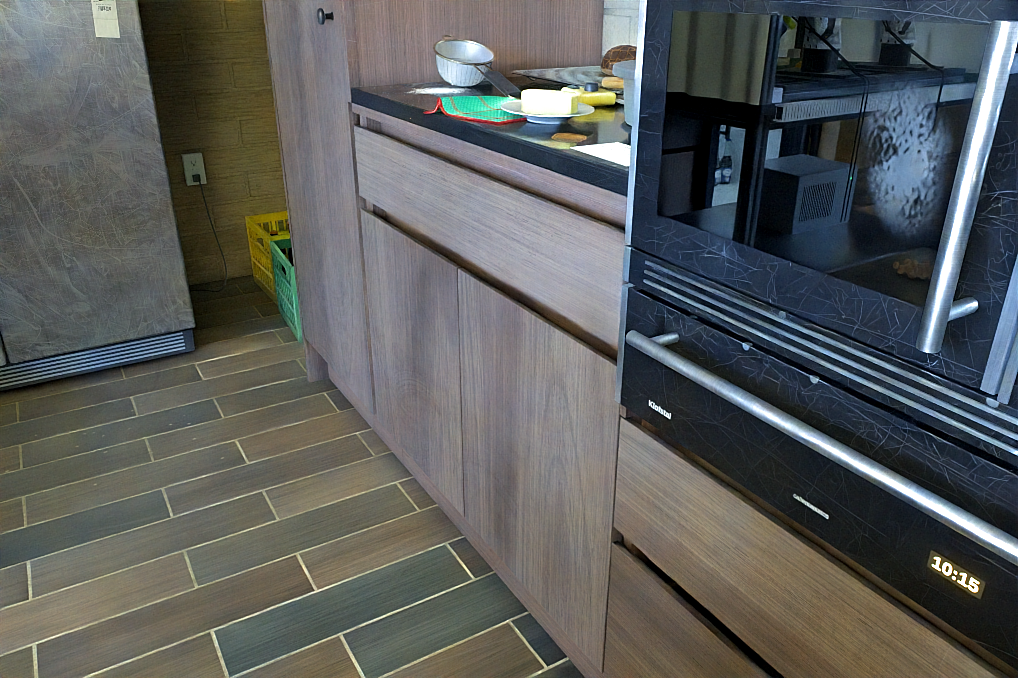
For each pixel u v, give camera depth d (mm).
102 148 2210
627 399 965
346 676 1398
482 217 1228
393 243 1573
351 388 2044
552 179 1039
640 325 911
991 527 549
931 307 545
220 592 1589
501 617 1527
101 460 2024
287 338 2708
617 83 1430
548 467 1219
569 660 1431
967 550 616
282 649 1454
